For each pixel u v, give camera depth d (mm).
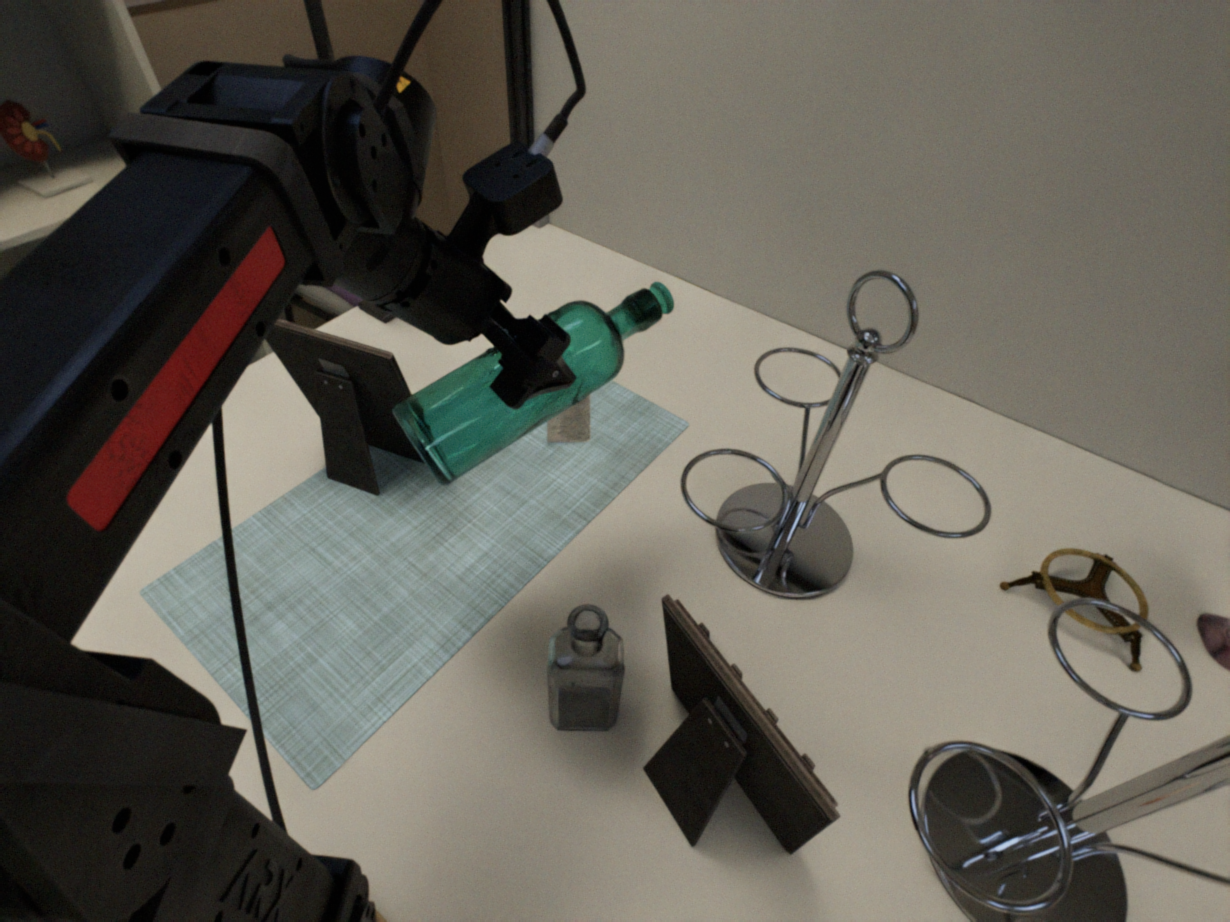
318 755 541
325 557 672
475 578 662
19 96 1293
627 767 546
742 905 484
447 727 563
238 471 748
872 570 691
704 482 765
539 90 1013
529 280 1041
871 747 566
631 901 483
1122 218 669
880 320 895
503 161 390
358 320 951
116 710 153
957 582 685
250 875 259
